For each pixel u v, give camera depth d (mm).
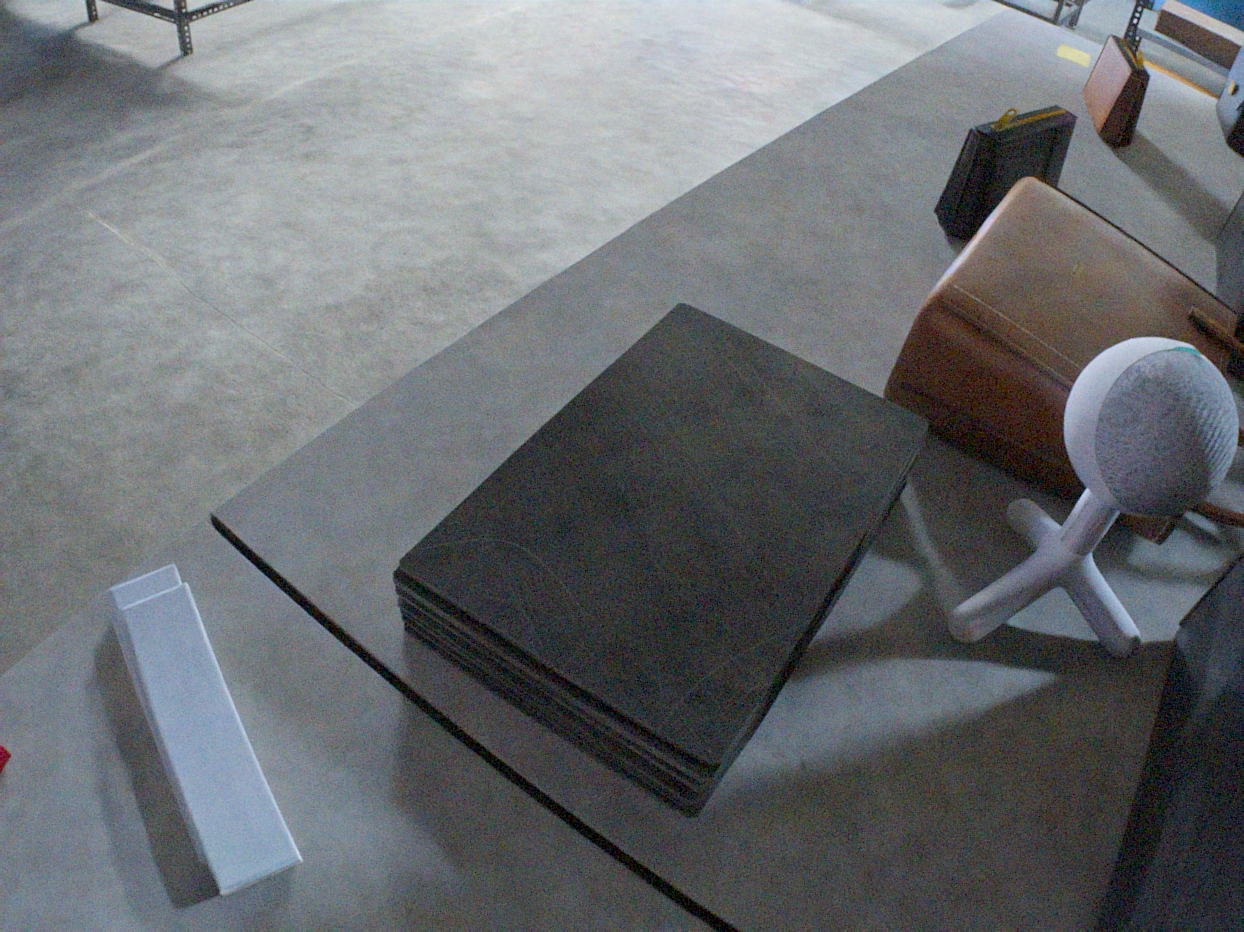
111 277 1997
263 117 2625
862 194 924
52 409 1674
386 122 2629
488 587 463
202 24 3251
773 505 522
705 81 3041
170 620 478
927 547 591
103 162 2400
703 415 569
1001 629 548
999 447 620
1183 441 396
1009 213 690
